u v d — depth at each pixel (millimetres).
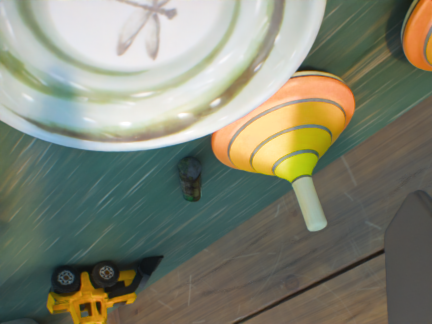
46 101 148
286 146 187
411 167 539
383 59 203
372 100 230
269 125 182
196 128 171
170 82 164
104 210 254
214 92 167
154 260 332
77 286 304
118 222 272
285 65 153
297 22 141
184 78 164
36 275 307
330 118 189
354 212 584
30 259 284
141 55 152
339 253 594
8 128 179
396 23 185
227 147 195
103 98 160
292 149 187
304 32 142
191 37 151
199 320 762
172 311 809
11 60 134
